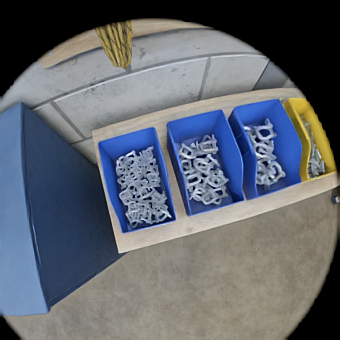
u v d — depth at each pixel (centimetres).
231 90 53.5
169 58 37.0
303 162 41.5
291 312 105.5
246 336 106.2
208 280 113.4
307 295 106.0
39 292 27.8
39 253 30.3
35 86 33.3
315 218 113.0
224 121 39.8
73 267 40.4
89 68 34.2
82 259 46.0
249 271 112.2
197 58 38.7
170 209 48.8
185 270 115.3
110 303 115.5
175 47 34.1
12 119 32.9
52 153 44.3
